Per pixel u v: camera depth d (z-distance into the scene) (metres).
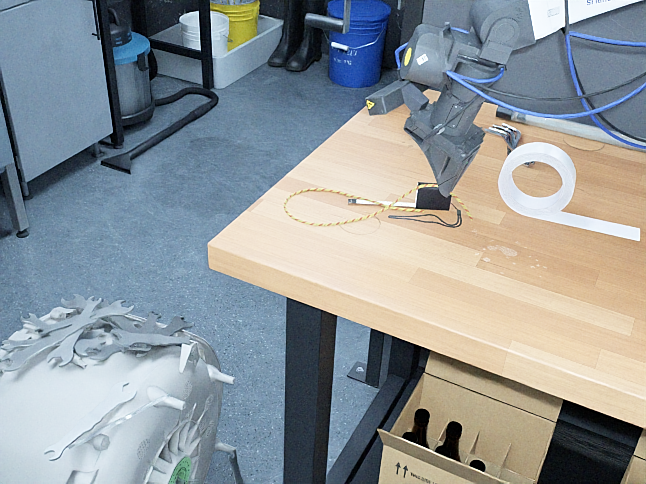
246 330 2.220
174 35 3.900
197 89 3.568
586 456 1.634
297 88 3.695
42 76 2.581
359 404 1.997
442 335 0.920
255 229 1.070
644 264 1.039
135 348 1.366
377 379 2.032
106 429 1.234
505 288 0.981
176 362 1.421
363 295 0.957
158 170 2.976
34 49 2.514
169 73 3.741
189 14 3.748
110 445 1.258
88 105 2.831
